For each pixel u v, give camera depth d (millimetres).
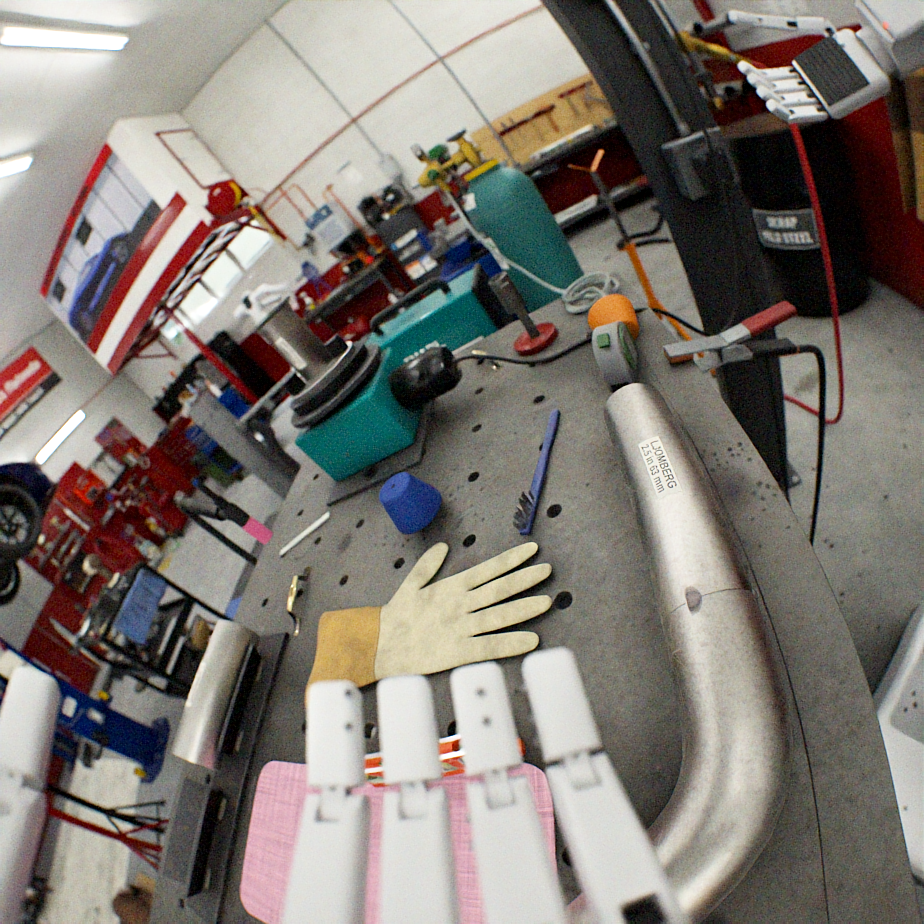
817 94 199
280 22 2546
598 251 3175
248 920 204
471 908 170
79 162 2379
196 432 4283
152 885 1053
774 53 857
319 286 4884
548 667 97
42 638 3350
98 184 2780
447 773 257
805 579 210
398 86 3175
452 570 421
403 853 59
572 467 422
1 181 1535
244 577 2834
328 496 725
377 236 4424
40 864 1531
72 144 2047
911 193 640
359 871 57
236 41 2559
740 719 145
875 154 747
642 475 289
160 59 1993
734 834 107
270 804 312
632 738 215
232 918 209
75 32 962
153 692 2518
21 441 3903
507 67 3008
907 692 382
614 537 334
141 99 2346
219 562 3406
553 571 348
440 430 644
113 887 1096
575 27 416
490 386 648
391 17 2623
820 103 845
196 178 3251
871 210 968
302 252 4567
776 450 977
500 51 2884
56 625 3585
